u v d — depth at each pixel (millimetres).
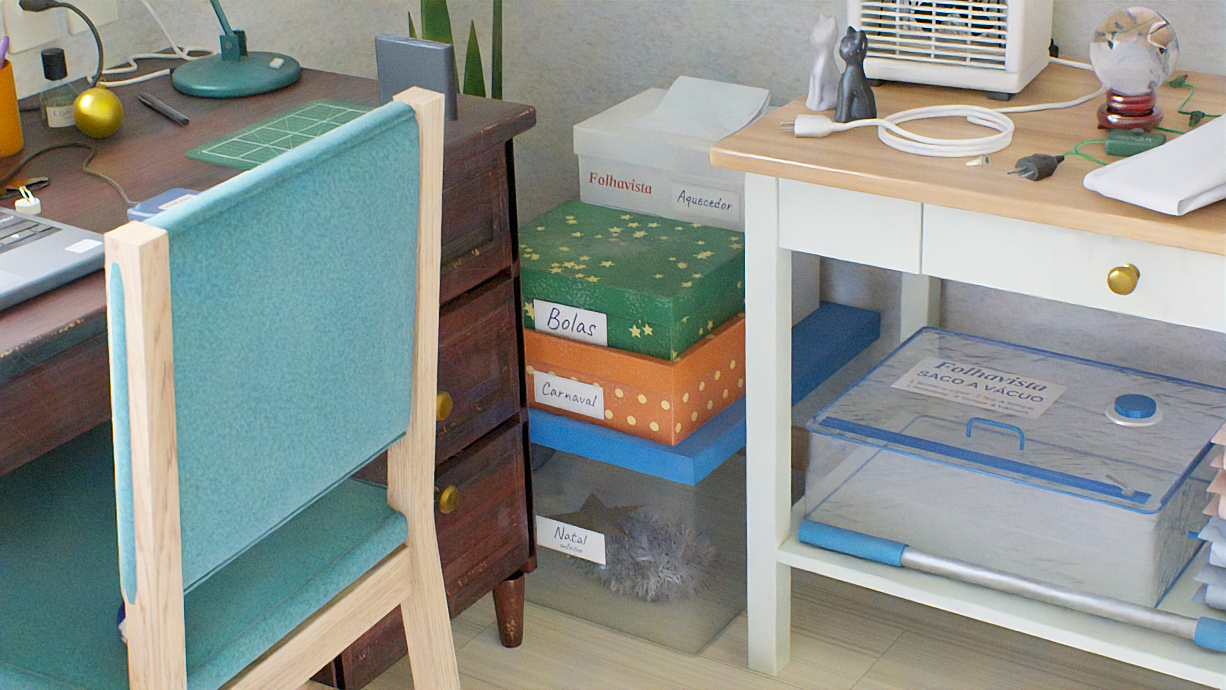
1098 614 2320
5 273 1893
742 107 2798
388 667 2446
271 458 1787
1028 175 2159
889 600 2757
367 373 1889
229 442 1722
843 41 2337
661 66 3000
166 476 1647
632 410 2556
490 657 2663
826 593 2780
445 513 2457
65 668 1796
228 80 2459
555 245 2639
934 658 2622
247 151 2257
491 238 2427
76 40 2578
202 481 1699
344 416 1876
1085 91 2457
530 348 2613
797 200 2317
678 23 2955
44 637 1836
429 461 2040
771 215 2337
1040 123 2349
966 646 2646
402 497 2043
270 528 1834
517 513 2588
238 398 1720
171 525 1673
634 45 3013
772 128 2368
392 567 2043
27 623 1856
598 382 2572
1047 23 2470
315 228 1736
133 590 1692
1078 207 2091
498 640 2700
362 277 1826
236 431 1729
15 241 1969
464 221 2362
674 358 2508
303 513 2025
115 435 1631
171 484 1657
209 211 1617
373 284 1847
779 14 2855
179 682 1748
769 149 2298
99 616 1866
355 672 2356
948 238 2222
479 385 2458
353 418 1891
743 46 2907
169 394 1620
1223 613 2346
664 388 2507
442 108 1871
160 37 2701
